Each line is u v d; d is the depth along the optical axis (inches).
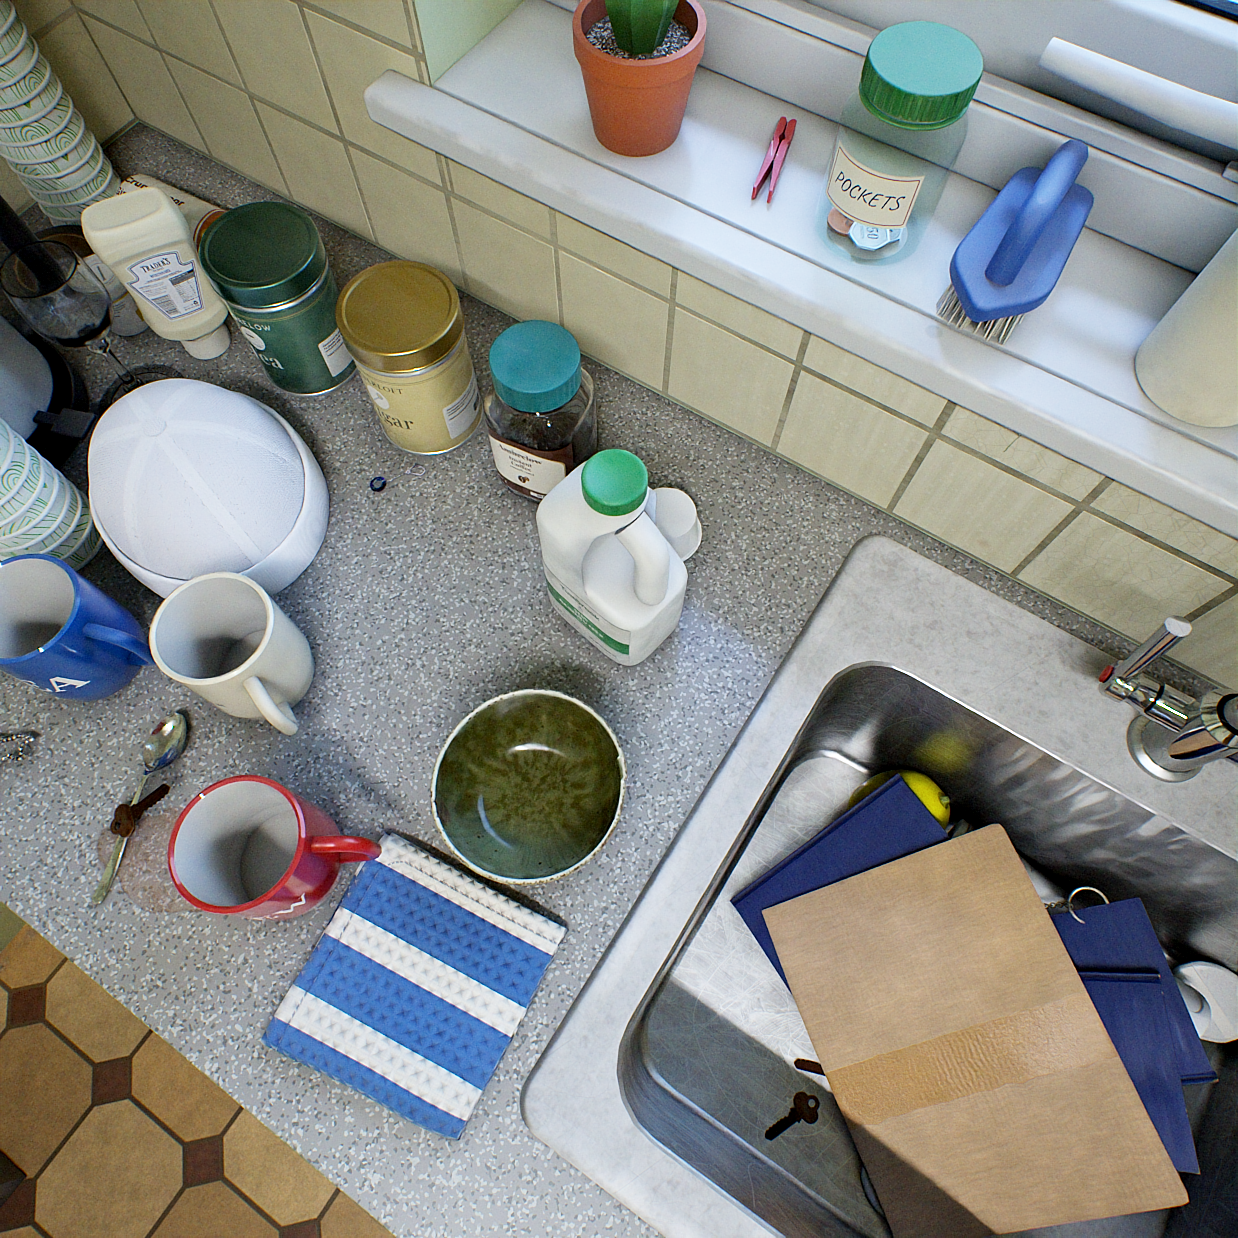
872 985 26.96
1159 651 20.72
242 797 21.43
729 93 23.50
